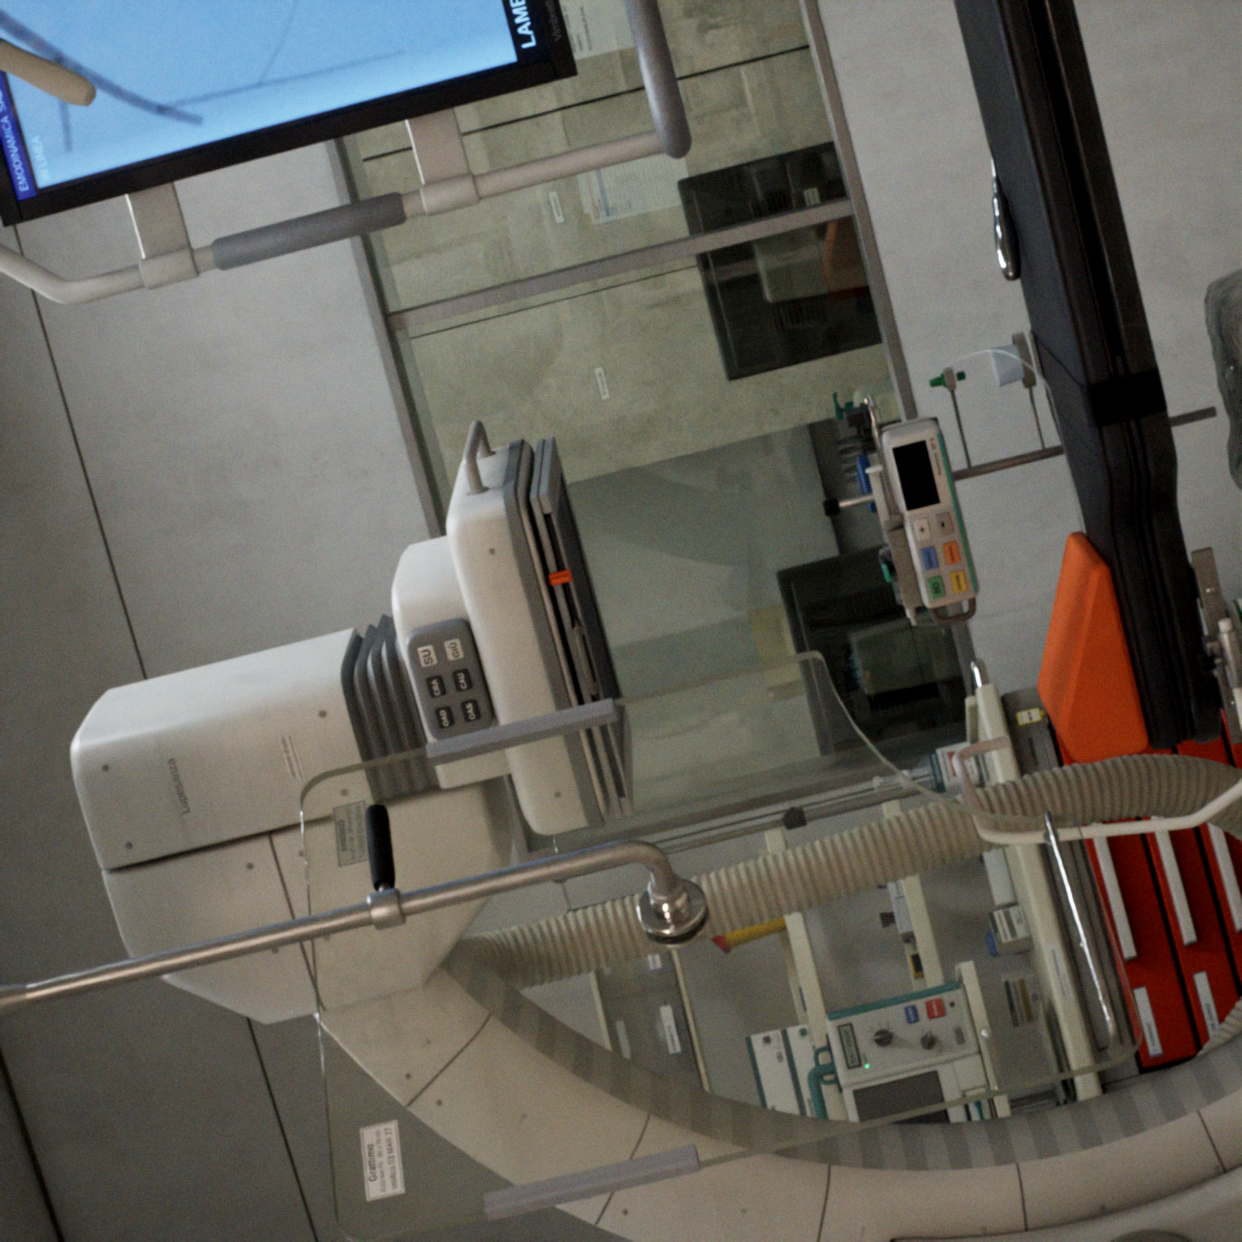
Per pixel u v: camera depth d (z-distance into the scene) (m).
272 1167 6.324
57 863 6.182
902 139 5.879
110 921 6.208
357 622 6.077
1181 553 3.775
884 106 5.865
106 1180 6.330
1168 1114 4.005
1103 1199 3.983
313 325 5.951
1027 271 3.910
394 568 6.054
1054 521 6.040
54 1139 6.310
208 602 6.067
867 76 5.853
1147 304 5.948
